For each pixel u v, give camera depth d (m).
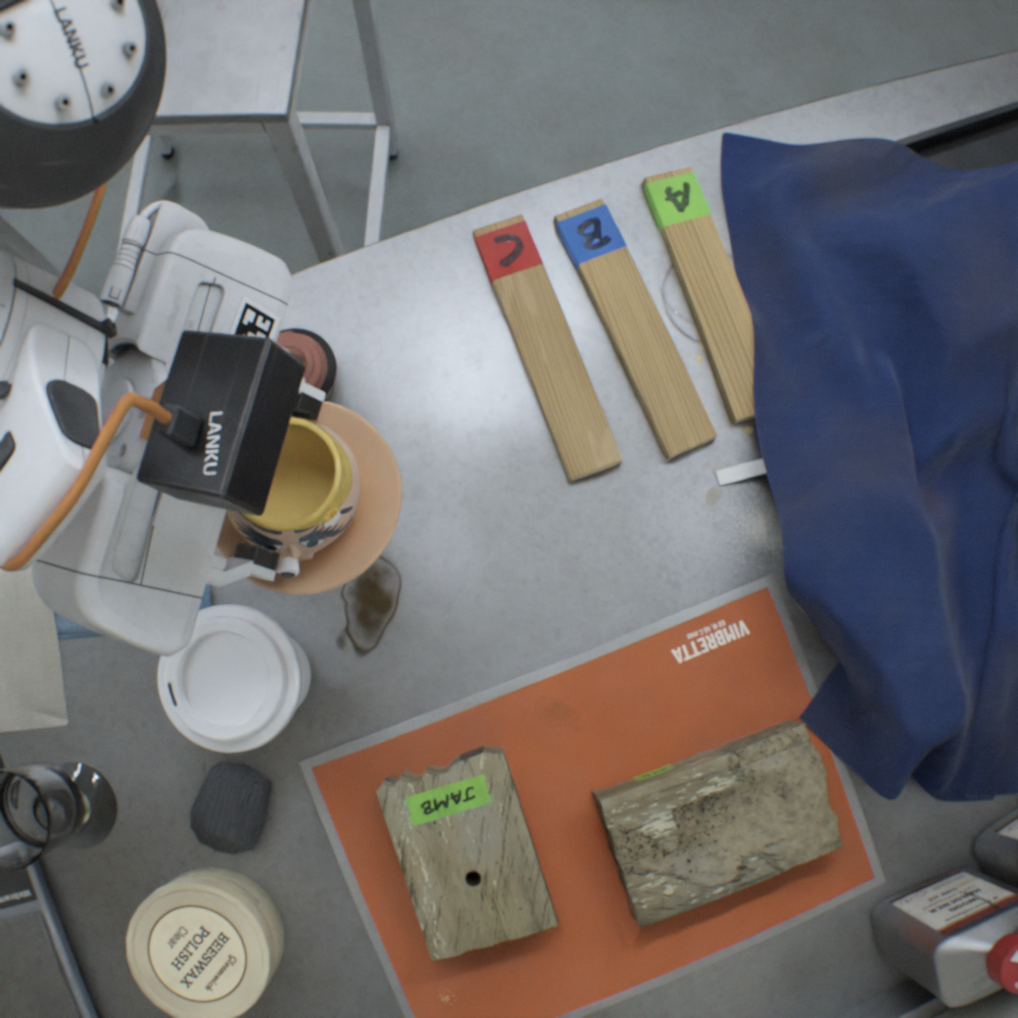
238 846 0.720
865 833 0.740
